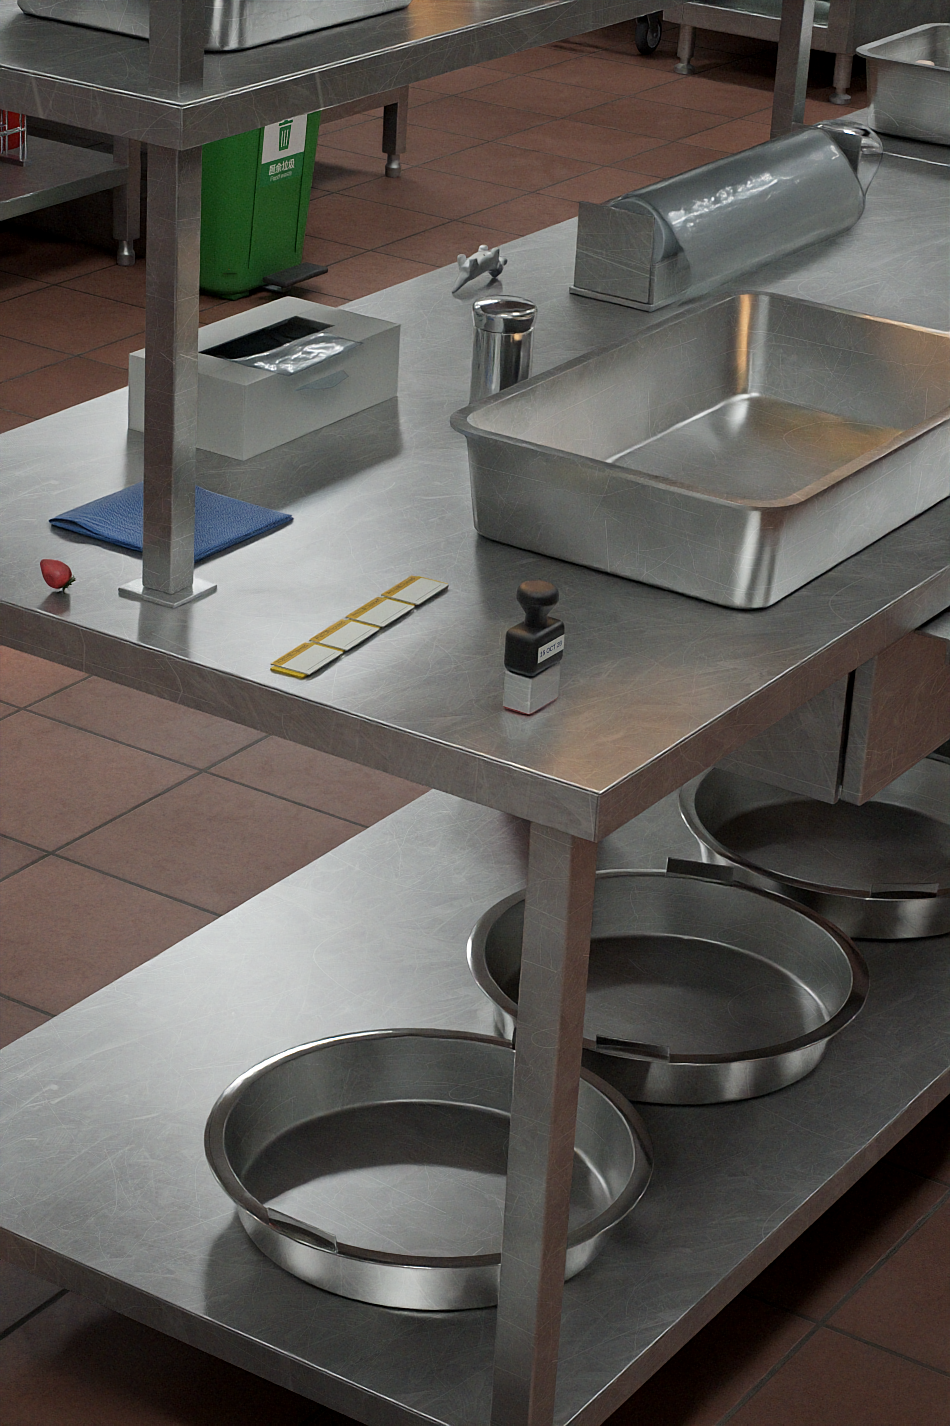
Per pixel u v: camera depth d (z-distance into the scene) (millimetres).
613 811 2272
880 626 2596
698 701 2401
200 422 2840
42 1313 3008
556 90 7637
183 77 2360
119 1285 2722
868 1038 3163
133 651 2450
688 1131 2986
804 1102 3045
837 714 2661
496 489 2651
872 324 2976
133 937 3689
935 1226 3227
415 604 2540
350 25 2616
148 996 3162
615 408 2869
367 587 2572
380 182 6784
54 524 2654
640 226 3272
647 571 2598
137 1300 2715
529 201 6710
